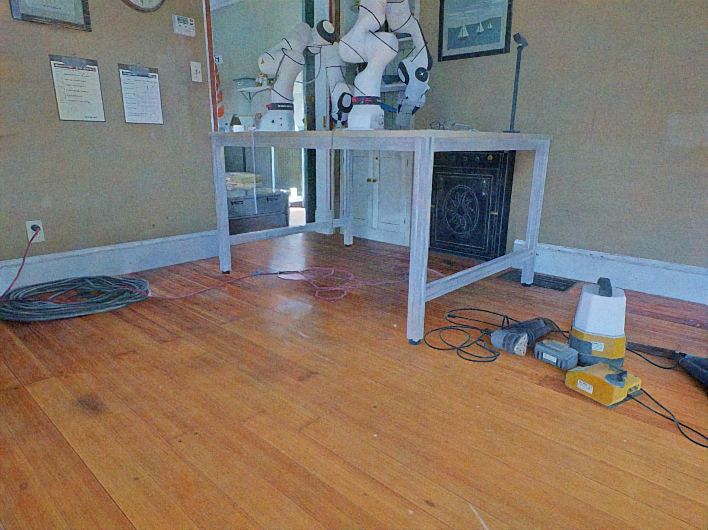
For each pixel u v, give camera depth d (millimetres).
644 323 2092
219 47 6174
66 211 2492
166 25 2700
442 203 3286
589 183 2623
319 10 3592
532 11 2657
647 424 1341
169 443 1232
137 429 1290
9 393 1468
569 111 2623
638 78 2379
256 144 2310
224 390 1492
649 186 2433
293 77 2276
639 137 2423
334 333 1942
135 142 2689
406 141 1678
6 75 2204
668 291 2447
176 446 1220
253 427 1302
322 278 2719
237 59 5965
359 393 1483
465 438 1264
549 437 1274
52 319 2051
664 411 1407
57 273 2496
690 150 2291
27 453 1191
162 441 1240
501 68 2834
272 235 2978
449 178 3203
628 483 1108
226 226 2718
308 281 2659
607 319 1624
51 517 993
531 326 1856
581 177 2645
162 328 1977
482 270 2127
